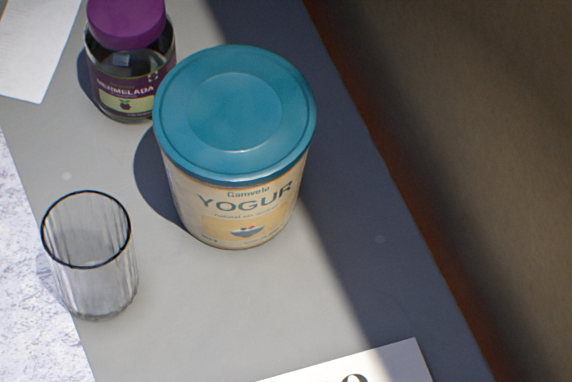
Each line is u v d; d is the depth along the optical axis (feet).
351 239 3.370
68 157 3.482
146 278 3.330
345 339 3.254
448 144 3.352
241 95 3.071
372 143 3.491
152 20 3.213
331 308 3.290
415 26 3.289
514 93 2.853
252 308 3.292
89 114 3.538
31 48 3.626
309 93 3.064
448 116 3.283
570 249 2.852
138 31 3.200
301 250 3.359
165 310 3.293
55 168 3.468
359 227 3.385
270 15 3.667
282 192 3.129
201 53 3.115
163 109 3.057
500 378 3.587
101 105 3.498
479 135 3.130
